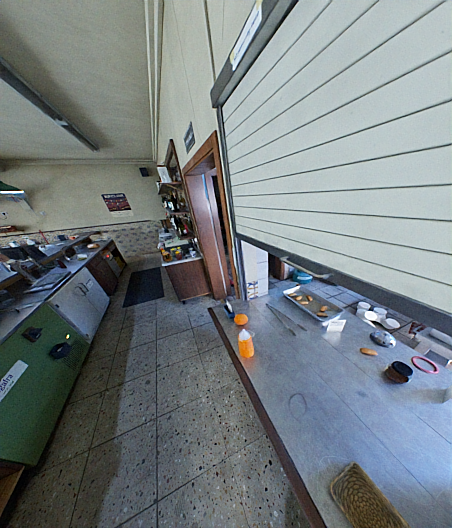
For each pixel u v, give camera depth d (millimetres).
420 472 389
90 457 1031
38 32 913
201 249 2150
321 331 792
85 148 2809
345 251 326
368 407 509
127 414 1227
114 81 1321
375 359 647
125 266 4090
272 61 333
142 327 2064
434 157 190
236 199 687
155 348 1757
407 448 425
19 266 1658
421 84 181
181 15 647
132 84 1370
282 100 342
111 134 2323
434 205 202
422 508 346
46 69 1159
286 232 469
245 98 443
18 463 932
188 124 995
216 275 2250
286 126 354
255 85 395
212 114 684
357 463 393
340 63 238
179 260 2130
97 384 1447
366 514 342
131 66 1188
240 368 651
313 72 273
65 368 1422
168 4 715
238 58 380
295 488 380
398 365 558
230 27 438
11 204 3401
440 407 497
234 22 420
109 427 1163
